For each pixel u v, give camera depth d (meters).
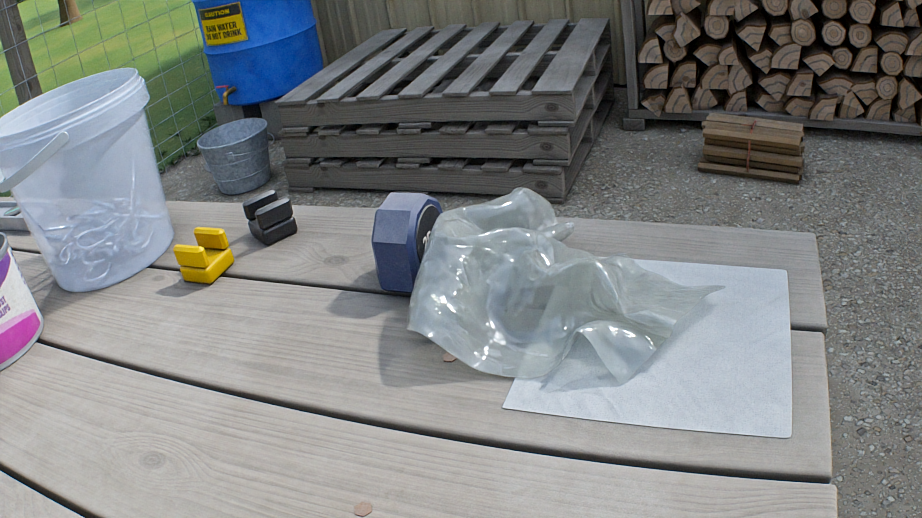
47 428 0.493
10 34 2.245
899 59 2.170
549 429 0.436
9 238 0.858
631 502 0.374
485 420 0.452
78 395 0.528
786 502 0.349
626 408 0.440
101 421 0.496
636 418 0.430
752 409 0.416
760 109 2.557
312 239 0.705
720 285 0.535
